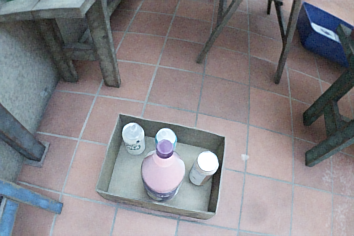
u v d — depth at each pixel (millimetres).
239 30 991
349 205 748
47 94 786
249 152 785
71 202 698
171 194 567
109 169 687
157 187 491
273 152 792
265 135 811
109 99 819
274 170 771
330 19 983
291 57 963
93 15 512
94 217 689
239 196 736
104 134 774
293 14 554
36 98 721
